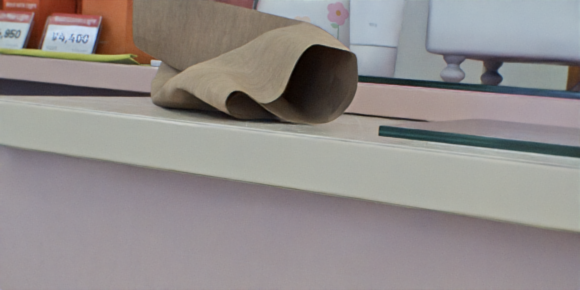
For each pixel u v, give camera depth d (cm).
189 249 50.2
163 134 47.5
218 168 45.9
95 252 53.7
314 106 55.4
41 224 55.7
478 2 66.3
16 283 57.1
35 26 90.6
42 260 55.9
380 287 44.5
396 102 65.0
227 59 53.7
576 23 62.9
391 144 41.3
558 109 59.3
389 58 68.3
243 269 48.5
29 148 52.5
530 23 64.4
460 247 42.3
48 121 51.6
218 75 50.5
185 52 60.2
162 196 50.9
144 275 51.9
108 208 53.0
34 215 56.0
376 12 67.6
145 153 48.2
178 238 50.5
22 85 91.6
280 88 49.9
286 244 47.0
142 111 51.8
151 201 51.3
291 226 46.8
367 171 41.7
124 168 52.2
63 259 55.0
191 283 50.3
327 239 45.8
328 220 45.7
